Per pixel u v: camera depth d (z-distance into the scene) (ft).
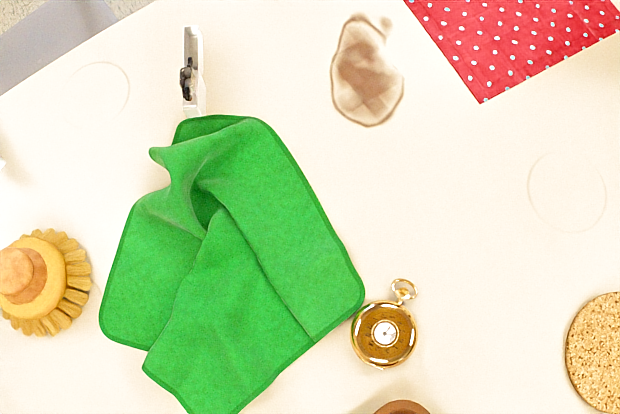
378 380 1.311
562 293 1.363
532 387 1.296
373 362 1.287
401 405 1.231
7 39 2.733
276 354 1.328
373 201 1.442
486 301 1.362
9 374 1.316
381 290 1.375
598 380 1.276
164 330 1.286
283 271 1.354
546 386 1.295
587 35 1.583
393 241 1.410
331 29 1.596
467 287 1.373
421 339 1.338
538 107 1.516
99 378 1.316
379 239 1.412
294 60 1.566
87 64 1.578
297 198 1.442
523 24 1.593
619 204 1.429
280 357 1.326
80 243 1.419
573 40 1.578
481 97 1.522
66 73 1.571
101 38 1.604
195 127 1.477
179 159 1.344
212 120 1.480
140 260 1.399
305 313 1.324
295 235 1.411
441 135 1.493
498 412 1.281
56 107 1.538
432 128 1.500
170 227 1.420
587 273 1.376
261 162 1.473
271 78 1.550
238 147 1.475
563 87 1.535
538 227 1.415
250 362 1.281
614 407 1.254
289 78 1.549
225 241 1.358
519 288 1.369
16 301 1.242
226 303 1.309
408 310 1.333
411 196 1.444
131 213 1.435
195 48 1.517
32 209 1.448
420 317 1.353
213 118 1.478
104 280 1.389
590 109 1.514
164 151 1.369
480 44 1.571
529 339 1.331
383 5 1.619
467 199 1.440
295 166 1.468
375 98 1.526
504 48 1.567
